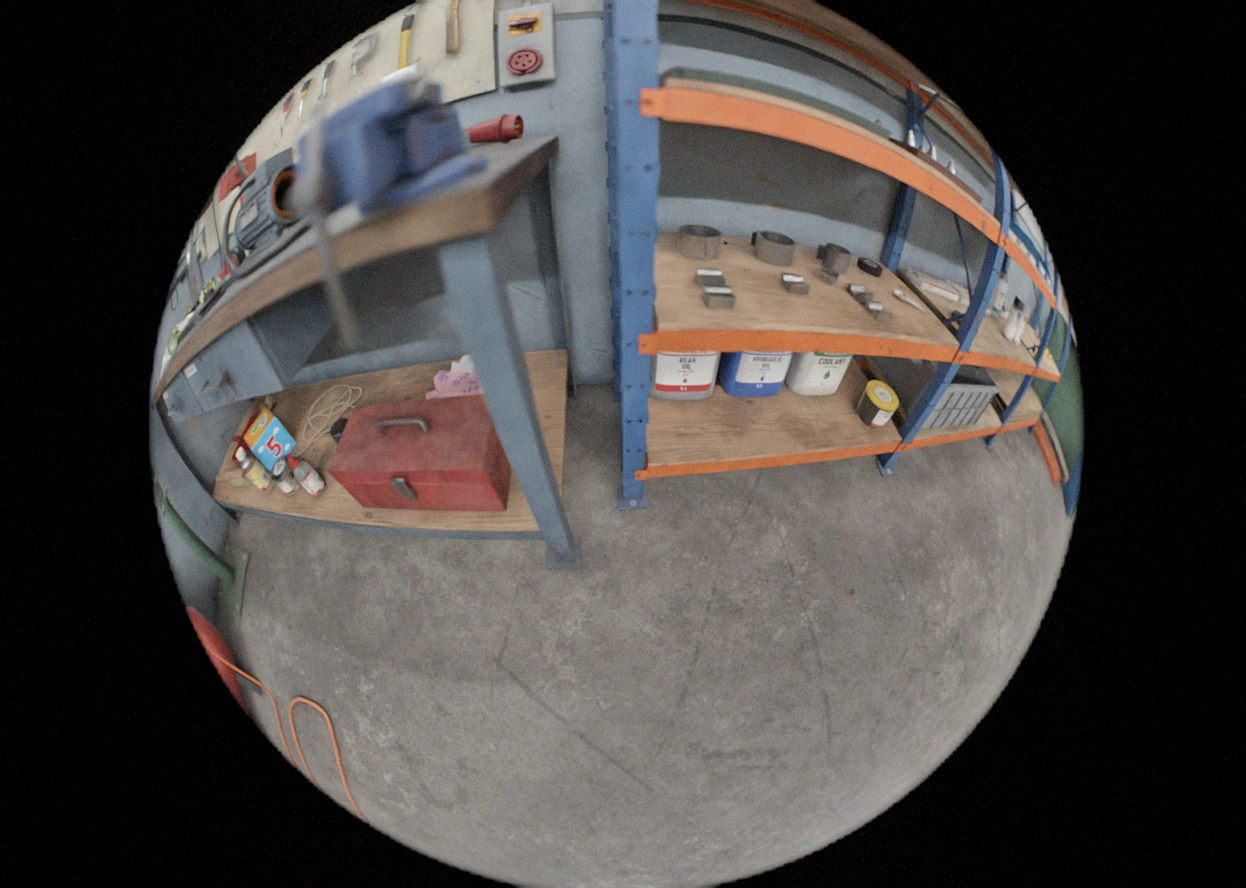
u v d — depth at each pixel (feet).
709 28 1.332
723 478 3.457
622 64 0.881
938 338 2.013
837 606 2.512
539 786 1.629
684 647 2.448
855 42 0.802
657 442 3.075
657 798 1.561
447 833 1.021
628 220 1.479
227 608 1.907
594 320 3.663
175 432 1.599
